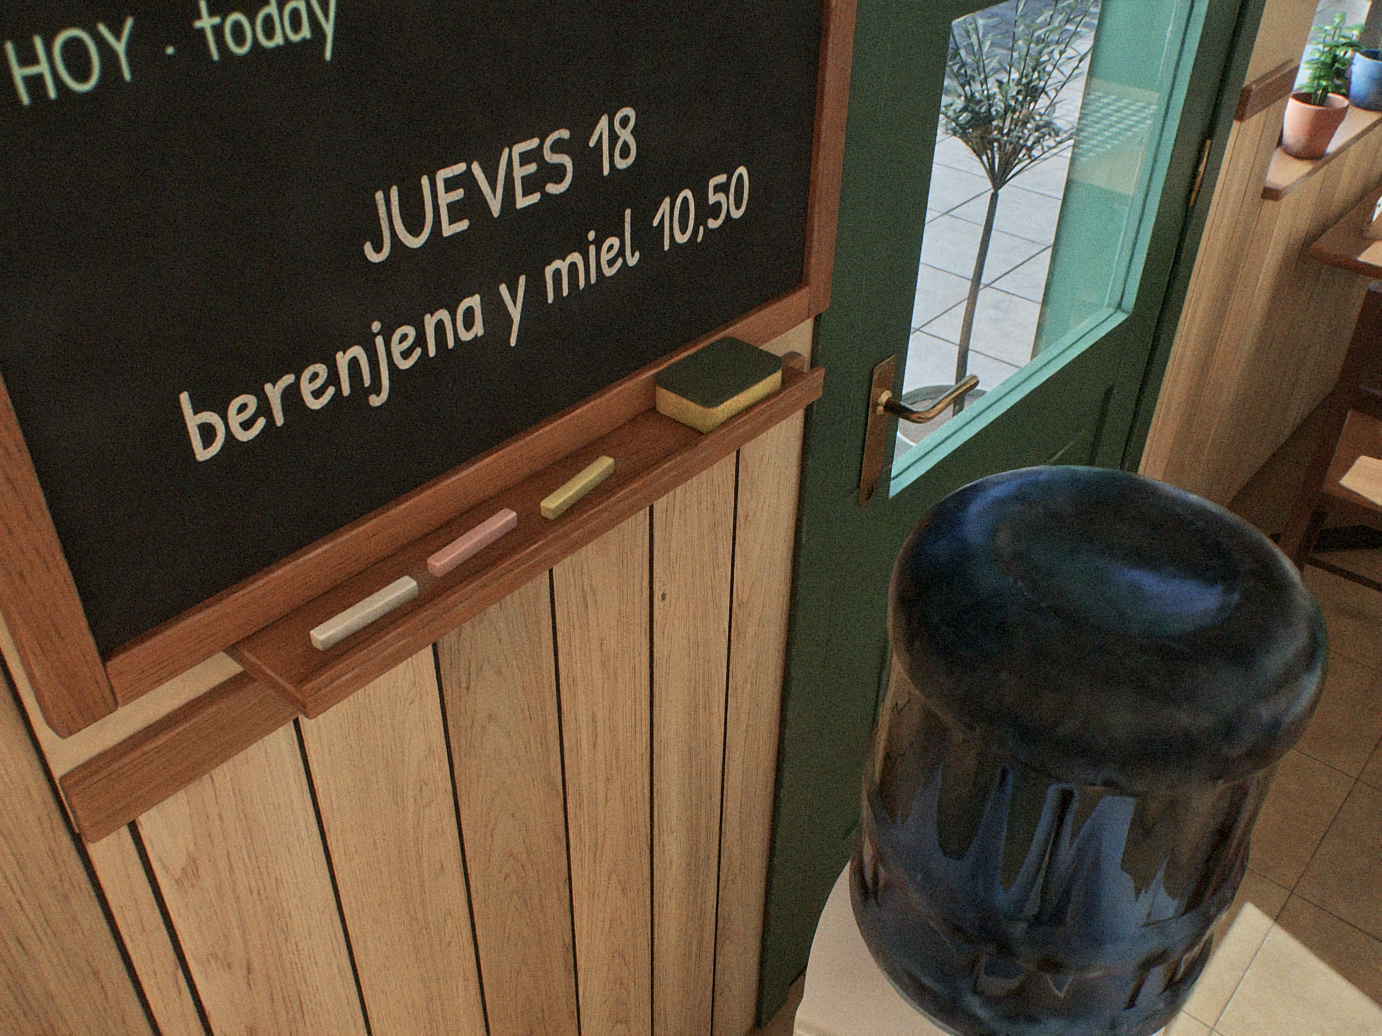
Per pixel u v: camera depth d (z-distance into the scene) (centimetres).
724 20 90.9
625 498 91.0
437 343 82.0
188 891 86.5
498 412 89.2
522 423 91.6
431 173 76.1
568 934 131.7
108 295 63.4
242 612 77.2
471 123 76.9
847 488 140.1
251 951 94.0
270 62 65.1
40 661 67.7
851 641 158.5
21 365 61.4
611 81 84.6
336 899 99.7
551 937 129.1
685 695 130.5
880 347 132.7
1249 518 298.4
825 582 142.7
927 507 160.2
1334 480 229.2
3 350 60.5
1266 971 198.8
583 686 114.7
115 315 64.2
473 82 75.7
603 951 139.7
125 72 59.6
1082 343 183.3
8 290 59.5
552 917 127.6
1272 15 185.8
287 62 65.9
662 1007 159.0
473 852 111.7
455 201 78.4
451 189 77.8
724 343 104.2
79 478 66.3
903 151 120.2
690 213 96.9
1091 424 201.4
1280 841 220.0
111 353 64.8
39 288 60.6
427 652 95.9
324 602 81.4
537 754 113.3
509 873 117.8
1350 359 211.7
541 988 131.9
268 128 66.5
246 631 78.1
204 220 65.8
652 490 93.2
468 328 83.6
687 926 154.9
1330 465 226.8
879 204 120.7
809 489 130.6
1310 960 200.6
